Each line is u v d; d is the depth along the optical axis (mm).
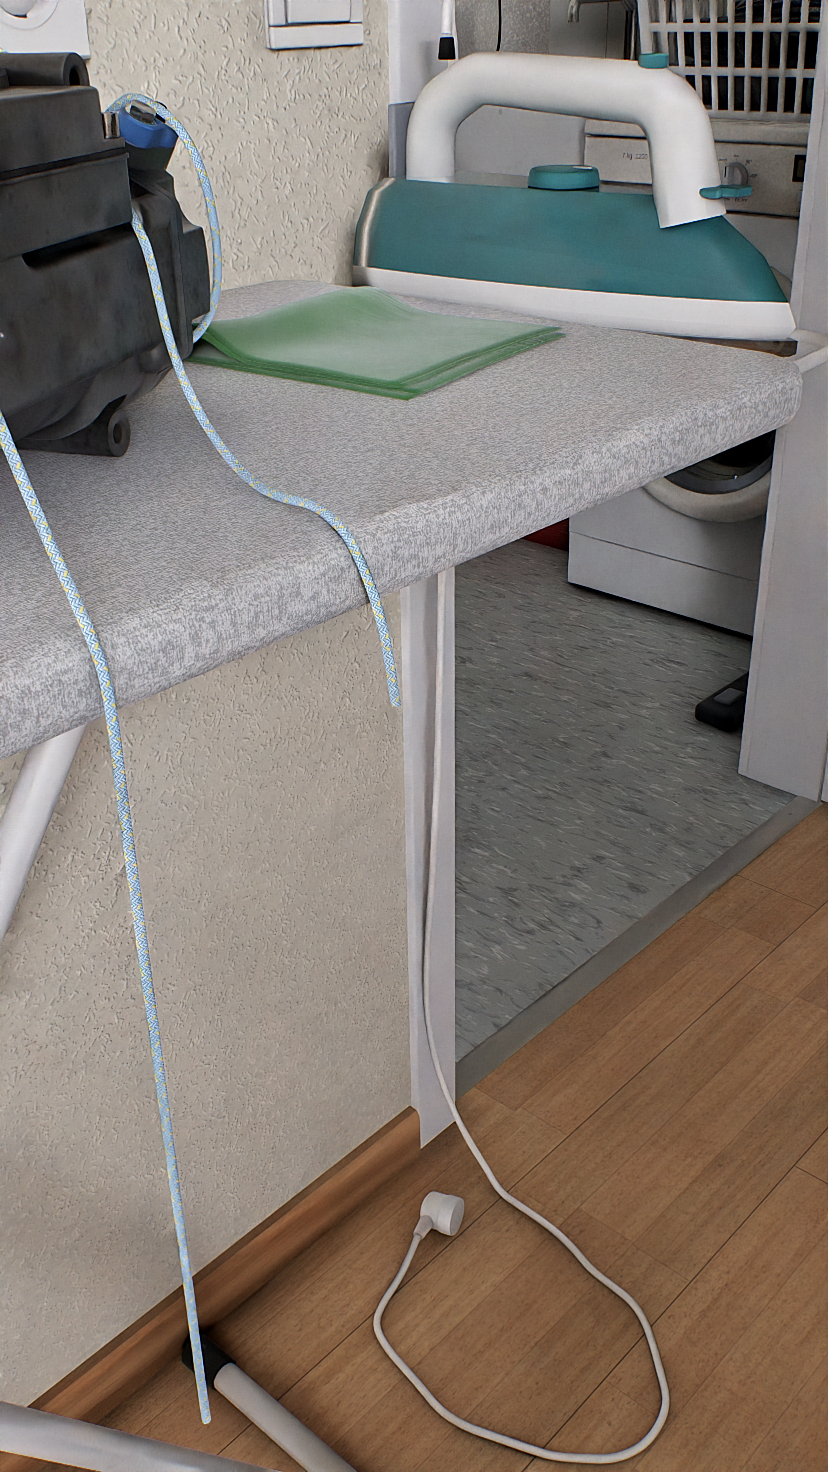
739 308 746
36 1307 1067
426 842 1247
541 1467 1104
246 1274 1240
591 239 773
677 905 1774
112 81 790
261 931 1127
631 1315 1229
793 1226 1314
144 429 577
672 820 1961
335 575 457
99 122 461
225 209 876
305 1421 1143
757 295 743
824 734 1944
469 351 668
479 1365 1187
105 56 782
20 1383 1081
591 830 1941
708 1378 1172
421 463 528
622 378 638
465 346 677
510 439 554
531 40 3020
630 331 726
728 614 2494
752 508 2328
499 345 679
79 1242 1081
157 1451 805
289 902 1142
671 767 2094
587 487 550
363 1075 1305
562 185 788
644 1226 1318
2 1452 1070
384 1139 1348
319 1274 1275
